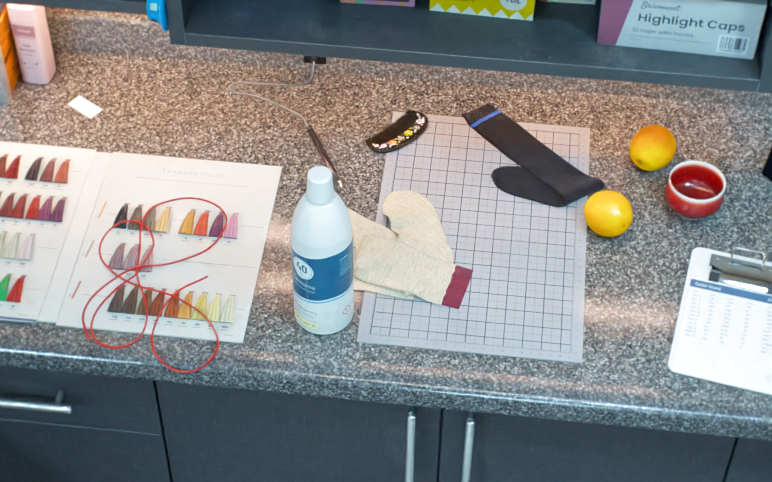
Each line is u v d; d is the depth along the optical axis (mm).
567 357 2038
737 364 2031
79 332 2061
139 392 2127
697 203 2166
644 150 2236
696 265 2148
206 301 2087
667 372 2027
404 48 2005
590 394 1999
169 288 2110
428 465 2180
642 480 2149
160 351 2039
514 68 2001
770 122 2351
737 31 1968
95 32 2412
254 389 2040
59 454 2266
